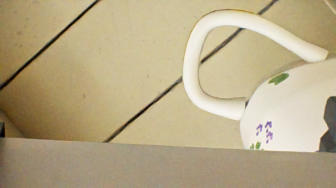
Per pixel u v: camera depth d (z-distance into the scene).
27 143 0.092
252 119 0.410
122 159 0.089
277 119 0.390
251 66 0.566
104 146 0.093
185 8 0.568
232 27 0.564
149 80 0.582
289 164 0.090
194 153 0.092
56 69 0.594
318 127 0.377
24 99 0.603
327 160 0.092
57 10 0.586
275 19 0.557
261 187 0.084
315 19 0.552
